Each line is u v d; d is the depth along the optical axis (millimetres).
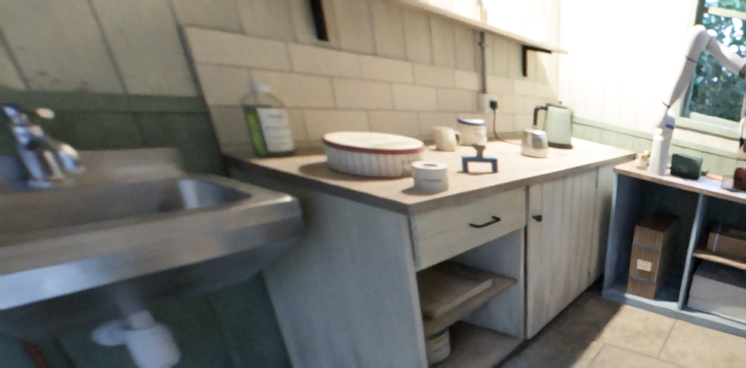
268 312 1178
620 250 2386
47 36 718
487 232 1241
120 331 870
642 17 2134
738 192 1998
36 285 580
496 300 1620
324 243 1030
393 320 1088
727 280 2236
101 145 807
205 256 756
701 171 2237
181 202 867
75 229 611
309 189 969
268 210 834
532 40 1760
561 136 1952
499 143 1806
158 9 834
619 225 2247
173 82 881
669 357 1925
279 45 1037
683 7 2076
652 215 2395
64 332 701
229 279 895
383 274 1028
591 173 1892
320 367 1242
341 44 1188
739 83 2978
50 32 720
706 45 1695
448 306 1262
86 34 757
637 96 2300
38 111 659
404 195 954
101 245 629
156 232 684
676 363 1894
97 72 780
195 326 1022
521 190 1363
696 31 1605
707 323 2238
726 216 2466
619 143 2431
